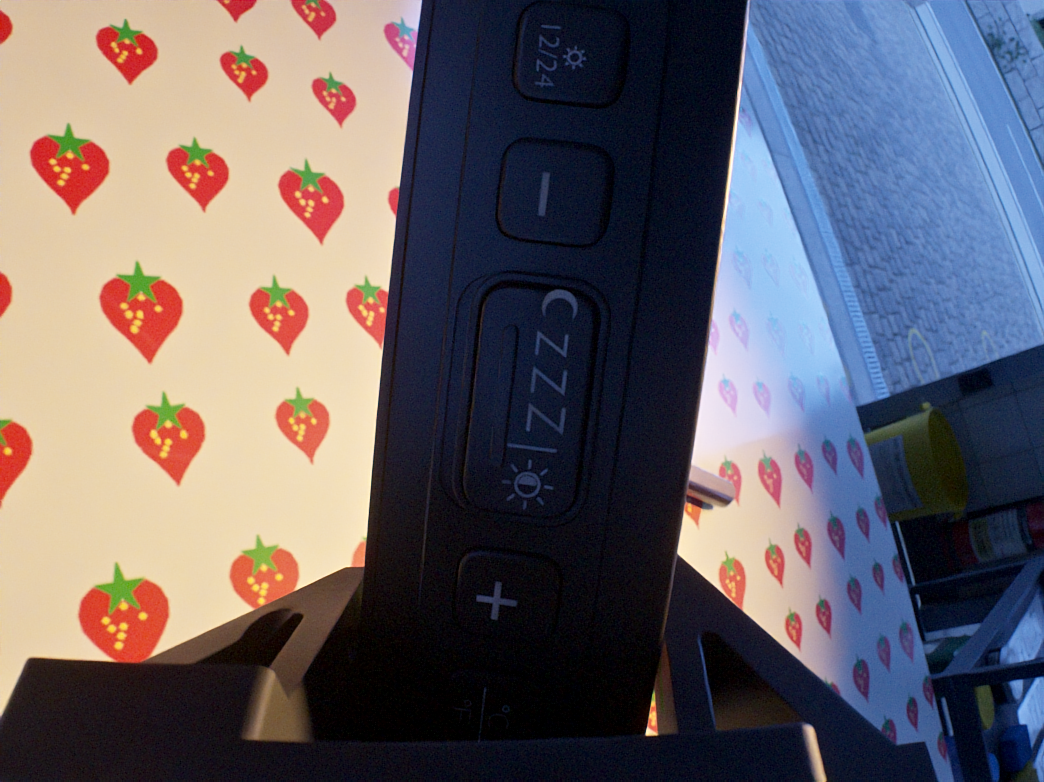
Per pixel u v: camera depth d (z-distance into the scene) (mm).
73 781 73
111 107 426
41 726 78
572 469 105
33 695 81
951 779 922
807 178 3323
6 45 389
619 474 108
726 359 818
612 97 101
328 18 572
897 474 2483
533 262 105
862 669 829
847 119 4130
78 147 405
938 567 2751
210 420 416
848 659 813
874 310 3404
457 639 112
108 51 434
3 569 321
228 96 487
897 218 4190
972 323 4731
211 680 83
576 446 104
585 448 107
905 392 2747
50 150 393
